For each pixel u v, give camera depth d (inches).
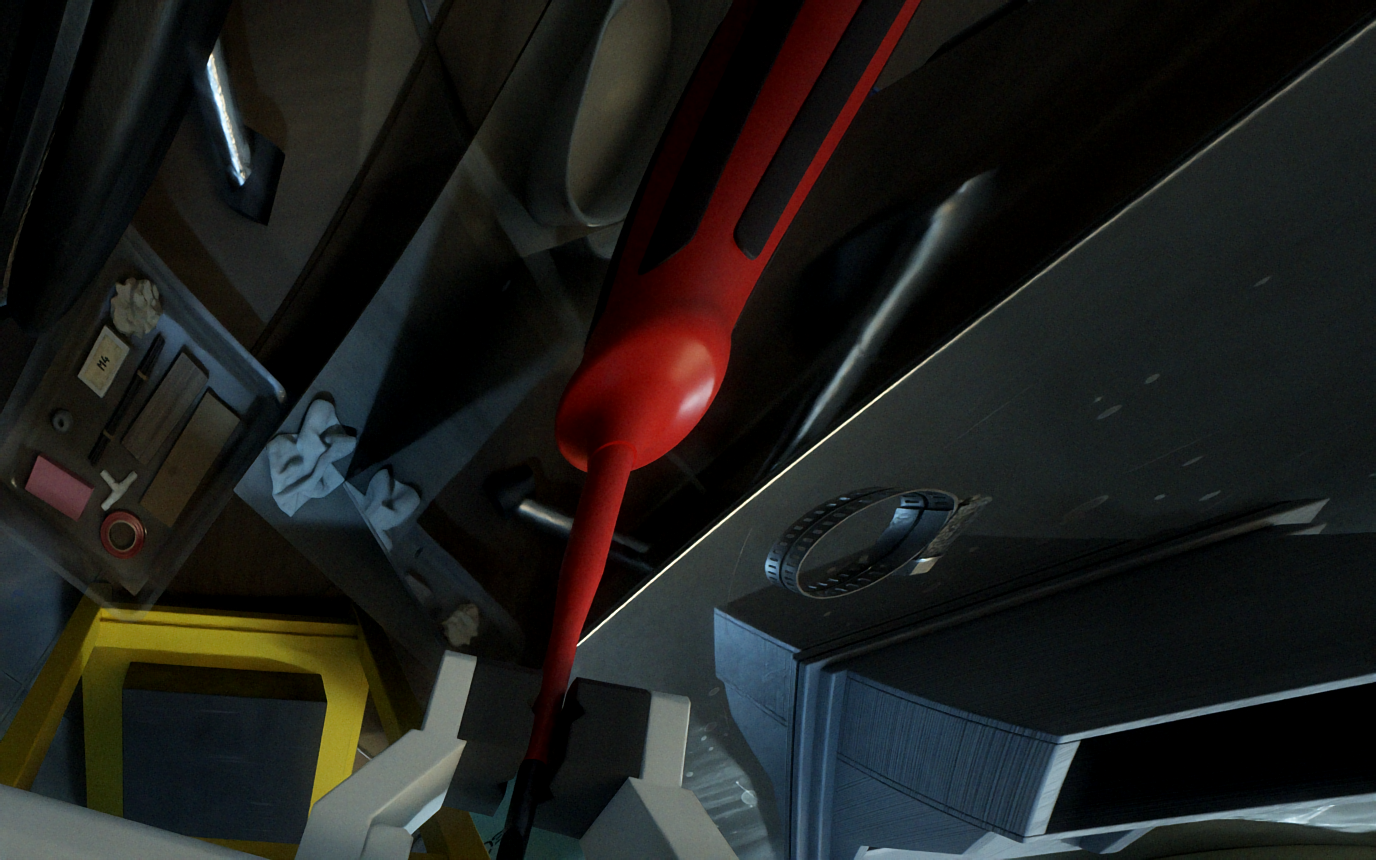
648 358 5.33
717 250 5.55
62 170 9.48
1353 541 11.15
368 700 50.88
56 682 33.76
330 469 32.19
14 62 8.82
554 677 4.53
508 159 27.33
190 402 35.44
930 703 11.11
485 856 24.19
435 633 17.03
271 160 34.75
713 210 5.69
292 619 42.85
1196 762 11.14
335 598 47.11
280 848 24.10
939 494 11.12
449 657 4.39
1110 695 10.33
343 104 35.66
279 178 35.51
